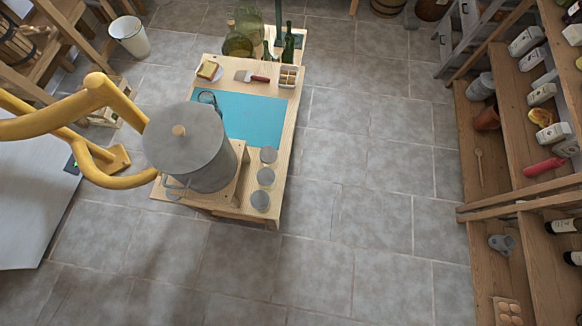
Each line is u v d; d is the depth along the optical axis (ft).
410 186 5.934
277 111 3.715
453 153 6.246
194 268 5.288
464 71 6.321
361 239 5.491
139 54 7.241
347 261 5.326
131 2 8.332
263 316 4.958
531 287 3.700
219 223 5.637
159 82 7.102
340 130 6.503
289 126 3.633
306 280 5.193
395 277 5.207
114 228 5.602
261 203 2.860
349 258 5.348
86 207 5.782
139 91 6.989
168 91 6.985
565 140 4.308
